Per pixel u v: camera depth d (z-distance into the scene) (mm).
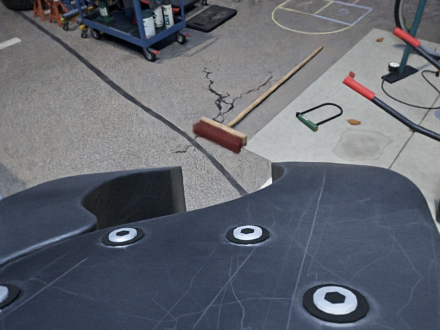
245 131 2130
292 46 2826
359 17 3129
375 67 2543
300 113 2182
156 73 2644
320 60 2656
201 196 1795
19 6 3578
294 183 66
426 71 2474
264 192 62
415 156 1909
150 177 98
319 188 62
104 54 2891
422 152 1927
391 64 2464
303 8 3321
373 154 1935
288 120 2175
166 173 105
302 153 1968
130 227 50
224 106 2315
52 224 54
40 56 2922
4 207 64
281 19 3180
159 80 2574
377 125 2101
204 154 2008
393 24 3003
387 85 2380
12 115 2364
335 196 57
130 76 2633
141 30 2559
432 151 1928
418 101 2242
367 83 2408
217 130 2077
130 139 2132
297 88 2416
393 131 2057
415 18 2185
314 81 2465
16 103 2461
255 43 2892
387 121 2122
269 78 2520
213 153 2010
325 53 2724
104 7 2924
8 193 1875
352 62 2605
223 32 3059
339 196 57
